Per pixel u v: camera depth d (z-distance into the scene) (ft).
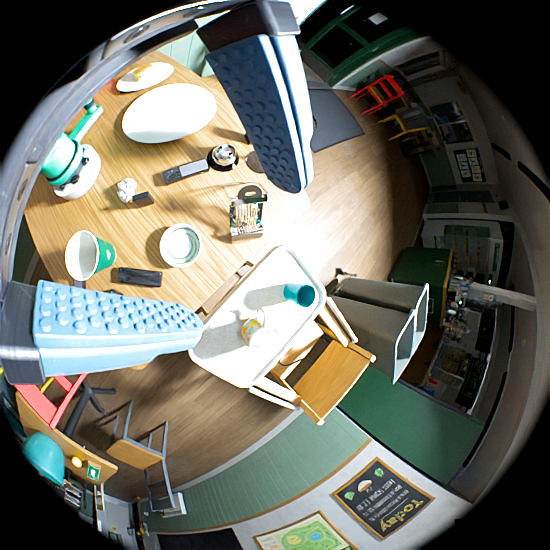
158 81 0.508
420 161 8.715
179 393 3.611
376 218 5.797
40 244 0.450
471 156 3.893
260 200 1.065
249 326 1.328
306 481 2.983
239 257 1.339
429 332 8.822
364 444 3.158
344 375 1.969
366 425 3.918
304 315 1.740
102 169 0.665
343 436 3.783
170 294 1.149
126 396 2.906
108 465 0.762
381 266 6.376
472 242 5.764
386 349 2.539
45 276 1.515
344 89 4.076
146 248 1.011
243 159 1.181
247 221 1.201
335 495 2.120
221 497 3.153
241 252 1.339
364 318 3.079
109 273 0.896
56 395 1.500
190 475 4.110
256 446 5.009
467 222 5.414
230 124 1.042
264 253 4.027
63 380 0.801
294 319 1.693
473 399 3.832
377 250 6.072
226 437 4.517
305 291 1.546
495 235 3.281
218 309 1.306
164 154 0.894
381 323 2.710
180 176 0.962
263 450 4.728
